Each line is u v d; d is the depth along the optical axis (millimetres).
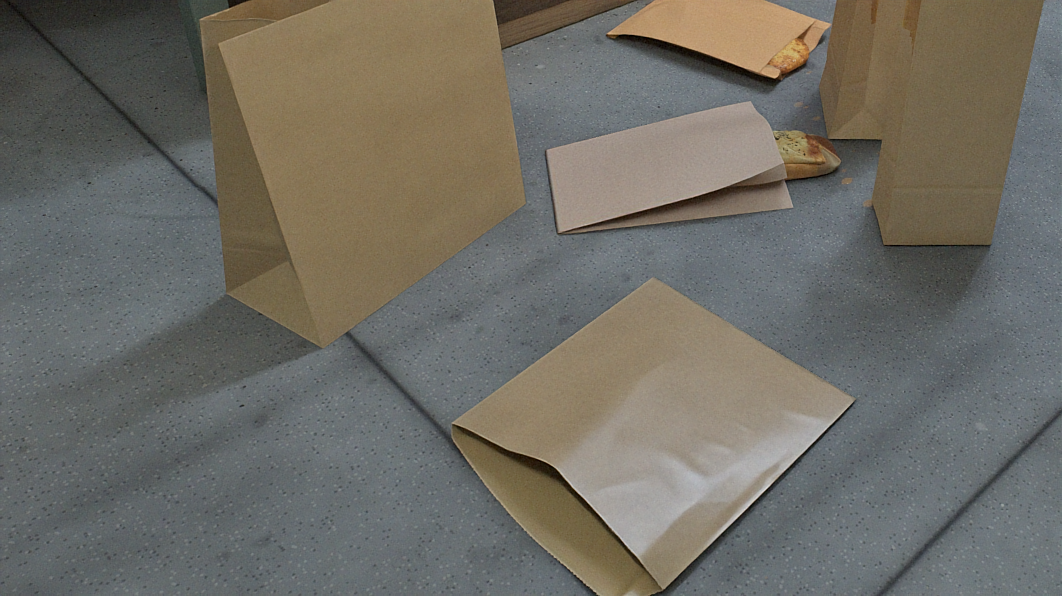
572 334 1059
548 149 1291
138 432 938
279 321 1044
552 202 1219
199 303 1059
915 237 1200
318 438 943
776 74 1440
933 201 1176
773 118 1392
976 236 1209
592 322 1067
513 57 1459
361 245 1030
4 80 1325
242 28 918
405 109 1030
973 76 1095
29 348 1002
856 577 875
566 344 1037
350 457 930
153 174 1206
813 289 1137
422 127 1053
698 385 1000
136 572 839
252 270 1052
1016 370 1069
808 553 888
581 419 932
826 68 1429
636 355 1021
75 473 903
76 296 1056
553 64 1453
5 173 1191
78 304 1048
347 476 915
